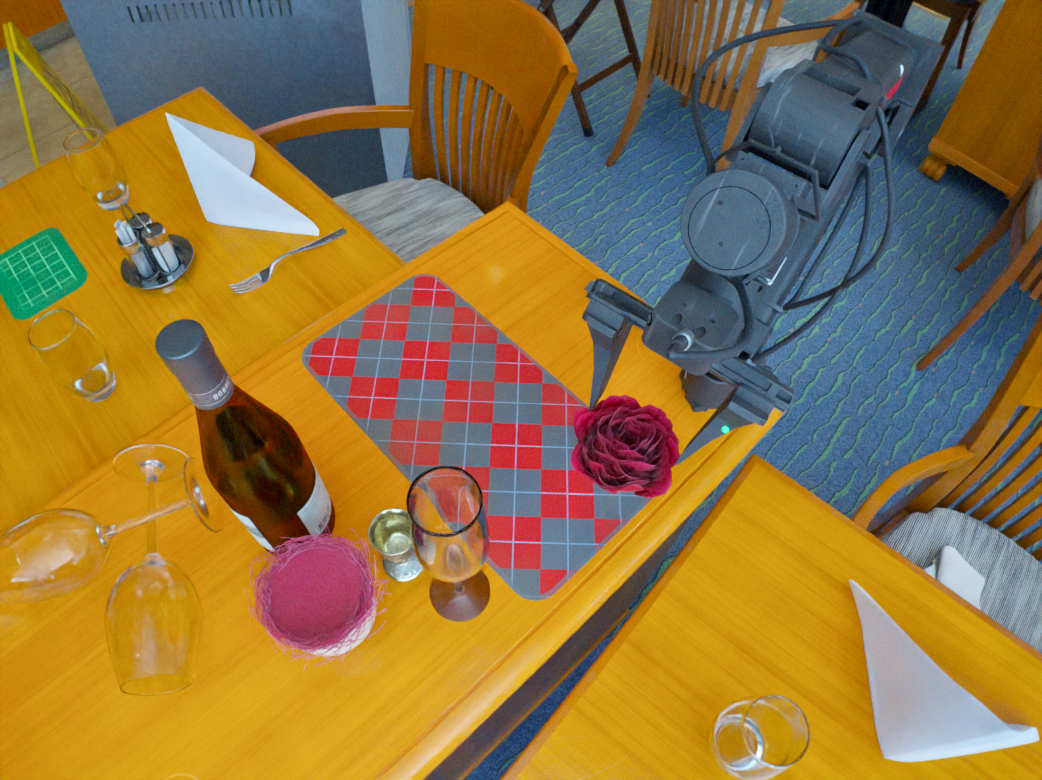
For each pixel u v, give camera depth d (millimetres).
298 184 1121
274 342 933
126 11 1491
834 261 2122
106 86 1659
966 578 1009
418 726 565
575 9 2980
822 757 657
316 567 560
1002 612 1001
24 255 1011
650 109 2545
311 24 1551
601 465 508
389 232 1424
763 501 823
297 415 736
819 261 612
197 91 1275
